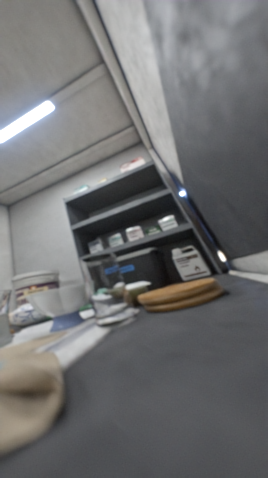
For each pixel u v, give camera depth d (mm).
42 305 352
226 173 388
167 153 1045
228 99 248
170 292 304
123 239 1282
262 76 179
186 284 397
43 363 121
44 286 1183
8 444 80
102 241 1314
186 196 1229
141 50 503
